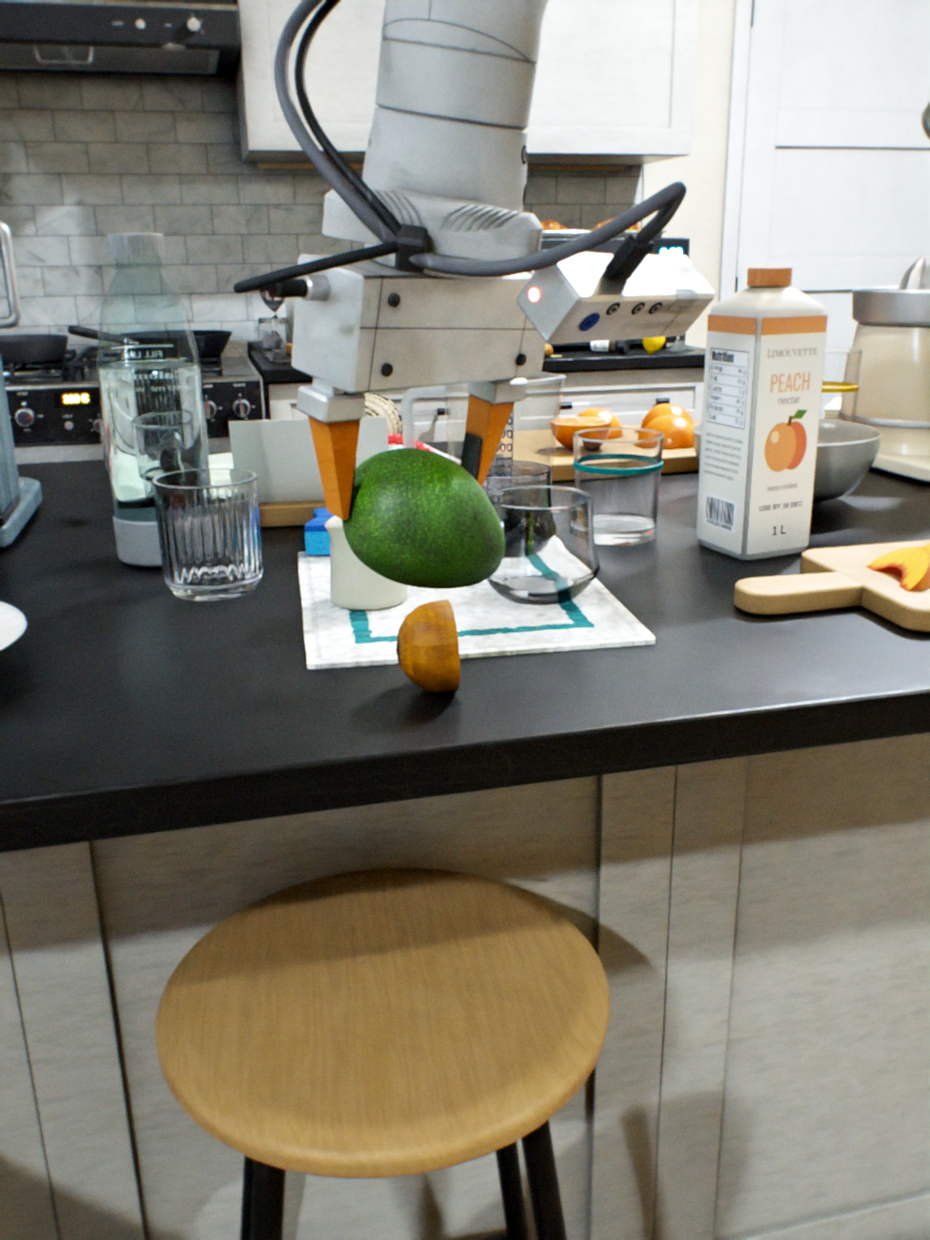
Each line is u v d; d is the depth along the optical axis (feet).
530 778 2.007
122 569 3.083
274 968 2.771
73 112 9.452
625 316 1.440
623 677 2.253
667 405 4.860
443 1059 2.449
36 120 9.402
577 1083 2.427
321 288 1.576
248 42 8.626
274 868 3.256
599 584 2.845
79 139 9.525
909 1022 4.110
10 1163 3.305
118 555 3.134
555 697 2.156
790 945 3.849
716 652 2.387
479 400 1.912
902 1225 4.409
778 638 2.469
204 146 9.783
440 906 3.023
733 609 2.673
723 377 3.039
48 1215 3.394
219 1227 3.606
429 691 2.193
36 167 9.509
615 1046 3.752
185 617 2.664
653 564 3.067
